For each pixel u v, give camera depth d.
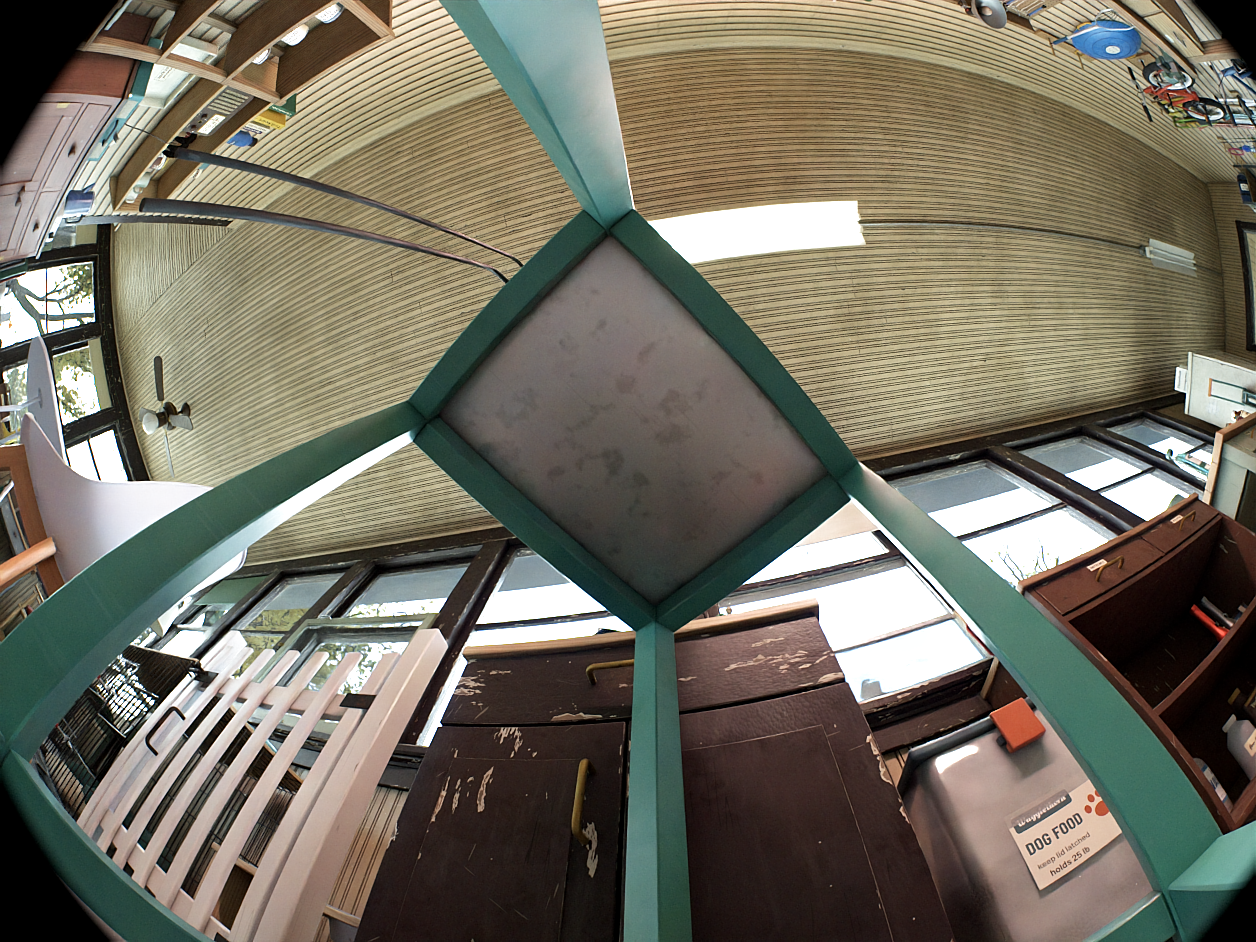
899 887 0.231
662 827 0.282
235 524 0.190
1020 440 2.239
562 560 0.521
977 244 1.998
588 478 0.521
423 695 1.324
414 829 0.364
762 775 0.403
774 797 0.372
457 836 0.358
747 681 0.552
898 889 0.230
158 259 1.771
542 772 0.452
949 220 1.959
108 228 1.413
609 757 0.469
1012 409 2.381
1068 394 2.322
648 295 0.446
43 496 0.208
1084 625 0.586
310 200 1.848
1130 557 0.620
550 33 0.089
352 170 1.806
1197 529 0.551
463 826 0.373
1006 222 1.920
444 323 2.197
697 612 0.551
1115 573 0.606
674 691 0.459
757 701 0.523
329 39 0.698
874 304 2.175
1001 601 0.226
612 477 0.521
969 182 1.849
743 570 0.528
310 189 1.817
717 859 0.315
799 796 0.365
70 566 0.249
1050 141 1.620
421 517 2.627
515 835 0.363
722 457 0.513
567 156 0.193
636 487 0.525
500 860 0.330
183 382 2.205
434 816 0.384
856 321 2.210
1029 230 1.905
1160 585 0.576
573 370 0.475
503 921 0.255
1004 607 0.221
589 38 0.103
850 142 1.826
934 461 2.289
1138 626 0.620
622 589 0.550
